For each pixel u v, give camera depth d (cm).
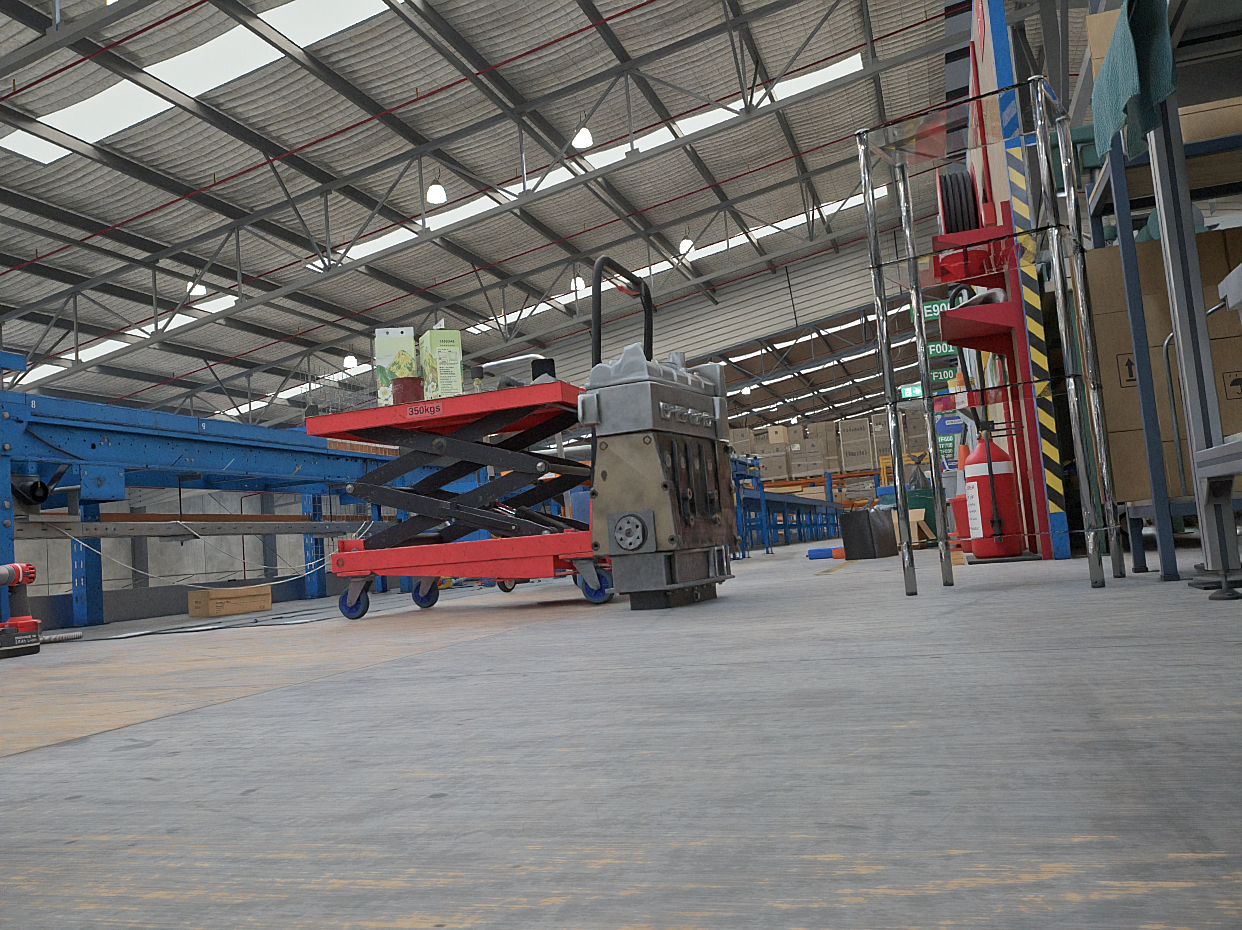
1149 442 200.2
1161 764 59.1
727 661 126.3
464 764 75.7
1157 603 155.1
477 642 186.9
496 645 177.1
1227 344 208.2
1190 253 155.8
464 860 51.4
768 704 91.5
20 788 80.7
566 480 333.1
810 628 160.8
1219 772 56.3
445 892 46.7
